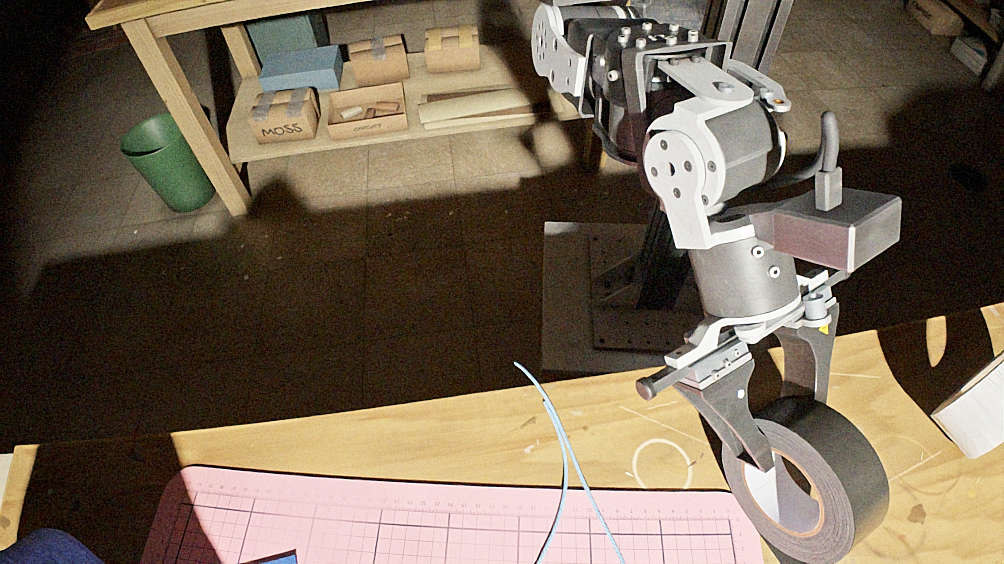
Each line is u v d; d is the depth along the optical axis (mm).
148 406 1285
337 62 1789
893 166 1714
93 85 2353
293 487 374
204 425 1250
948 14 2228
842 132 1835
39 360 1383
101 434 1239
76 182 1881
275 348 1380
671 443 385
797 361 323
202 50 2459
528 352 1337
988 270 1418
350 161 1843
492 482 374
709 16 495
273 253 1590
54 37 2815
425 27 2434
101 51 2587
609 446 386
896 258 1465
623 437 390
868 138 1811
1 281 1584
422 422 405
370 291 1482
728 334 296
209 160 1505
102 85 2342
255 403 1283
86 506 368
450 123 1636
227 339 1404
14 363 1379
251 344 1391
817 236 218
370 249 1581
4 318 1485
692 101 256
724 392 281
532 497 364
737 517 346
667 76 286
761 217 254
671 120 262
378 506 364
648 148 279
